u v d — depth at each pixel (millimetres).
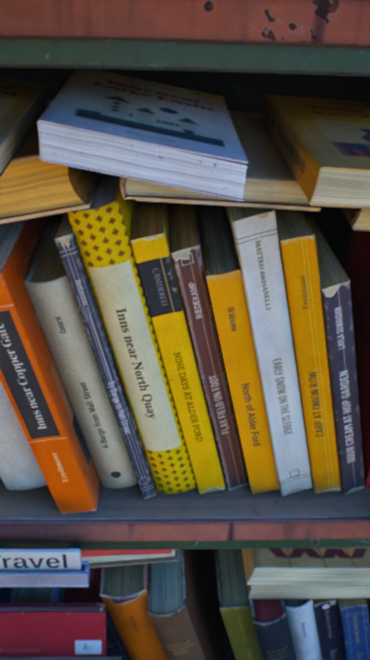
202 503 479
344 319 409
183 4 284
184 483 476
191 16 287
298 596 560
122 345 409
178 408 442
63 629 532
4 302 369
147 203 425
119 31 289
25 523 458
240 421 449
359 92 595
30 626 530
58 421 416
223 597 581
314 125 397
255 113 511
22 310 384
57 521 460
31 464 465
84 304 391
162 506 476
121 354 415
